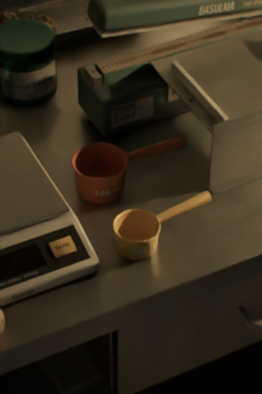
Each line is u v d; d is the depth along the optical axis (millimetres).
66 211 1190
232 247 1210
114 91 1315
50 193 1210
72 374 1912
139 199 1270
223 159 1261
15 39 1374
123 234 1218
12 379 1910
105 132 1337
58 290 1158
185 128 1373
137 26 1281
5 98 1406
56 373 1914
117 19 1256
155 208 1258
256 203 1266
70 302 1145
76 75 1459
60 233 1178
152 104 1343
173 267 1185
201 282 1182
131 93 1317
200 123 1381
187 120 1385
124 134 1363
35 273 1145
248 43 1366
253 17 1445
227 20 1565
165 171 1308
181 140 1284
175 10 1291
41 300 1147
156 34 1536
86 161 1288
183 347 1291
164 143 1279
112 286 1163
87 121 1382
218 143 1239
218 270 1184
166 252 1203
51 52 1376
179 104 1367
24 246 1163
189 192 1280
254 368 1932
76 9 1581
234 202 1267
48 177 1231
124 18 1261
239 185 1287
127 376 1272
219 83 1300
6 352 1096
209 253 1202
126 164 1250
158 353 1273
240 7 1338
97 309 1138
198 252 1203
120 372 1260
